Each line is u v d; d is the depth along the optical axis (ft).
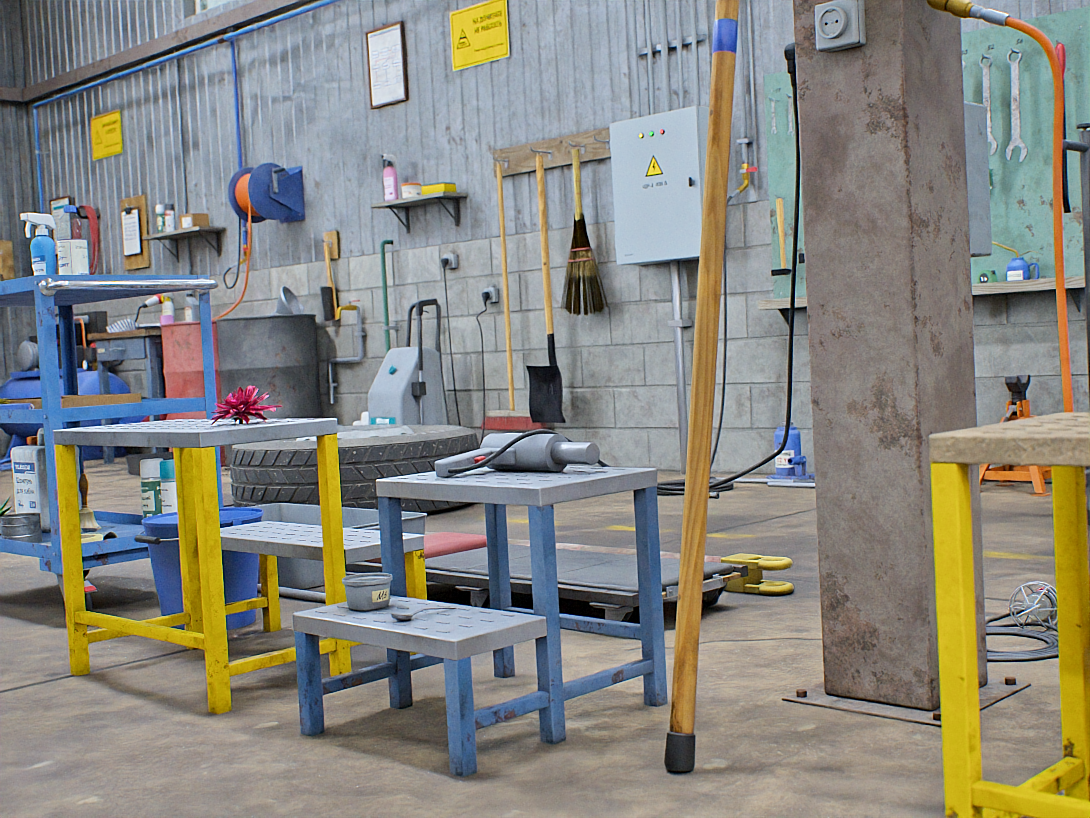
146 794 6.418
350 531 9.320
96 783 6.631
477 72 23.139
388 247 25.076
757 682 7.882
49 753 7.199
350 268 25.858
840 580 7.340
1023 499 15.348
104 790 6.513
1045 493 15.775
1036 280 16.031
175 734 7.438
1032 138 16.352
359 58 25.253
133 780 6.647
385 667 7.650
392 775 6.506
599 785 6.194
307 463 16.332
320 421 8.358
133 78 30.917
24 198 34.502
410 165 24.497
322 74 26.054
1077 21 15.887
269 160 27.438
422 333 24.537
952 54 7.252
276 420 8.620
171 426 8.492
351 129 25.555
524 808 5.939
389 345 24.841
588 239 21.305
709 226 6.520
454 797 6.136
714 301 6.485
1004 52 16.523
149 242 30.861
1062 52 15.869
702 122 19.393
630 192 20.224
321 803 6.152
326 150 26.125
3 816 6.209
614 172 20.414
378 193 25.131
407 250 24.675
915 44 6.965
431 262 24.241
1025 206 16.468
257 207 26.017
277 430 8.129
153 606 11.465
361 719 7.541
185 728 7.550
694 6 19.660
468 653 6.451
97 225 32.114
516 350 22.918
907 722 6.922
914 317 6.941
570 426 22.148
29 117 34.552
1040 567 11.066
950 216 7.216
